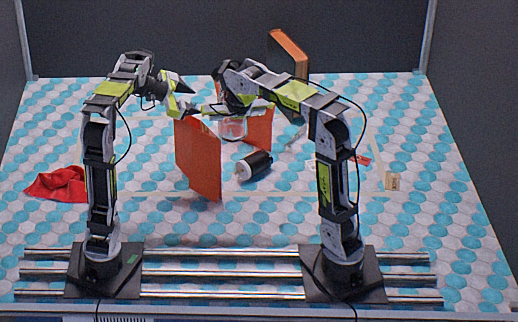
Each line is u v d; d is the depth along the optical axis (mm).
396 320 1927
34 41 2765
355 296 1902
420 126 2456
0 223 2241
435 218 2129
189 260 2071
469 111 2243
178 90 2192
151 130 2543
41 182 2367
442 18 2478
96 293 1970
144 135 2524
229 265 2047
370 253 2010
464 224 2104
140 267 2029
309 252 2028
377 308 1900
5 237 2194
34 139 2552
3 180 2395
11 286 2045
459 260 2004
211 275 2001
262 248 2087
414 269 1990
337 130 1772
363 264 1963
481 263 1991
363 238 2089
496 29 2024
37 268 2062
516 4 1892
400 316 1902
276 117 2549
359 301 1889
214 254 2056
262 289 1974
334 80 2695
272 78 1906
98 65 2796
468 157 2260
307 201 2220
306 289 1930
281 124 2517
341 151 1806
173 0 2631
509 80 1945
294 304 1928
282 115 2555
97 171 1937
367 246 2030
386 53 2669
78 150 2486
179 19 2668
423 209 2160
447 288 1934
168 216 2212
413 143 2391
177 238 2140
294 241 2099
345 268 1895
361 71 2715
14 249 2153
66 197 2307
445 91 2463
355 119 2509
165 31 2698
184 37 2704
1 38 2494
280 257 2045
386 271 1992
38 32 2744
